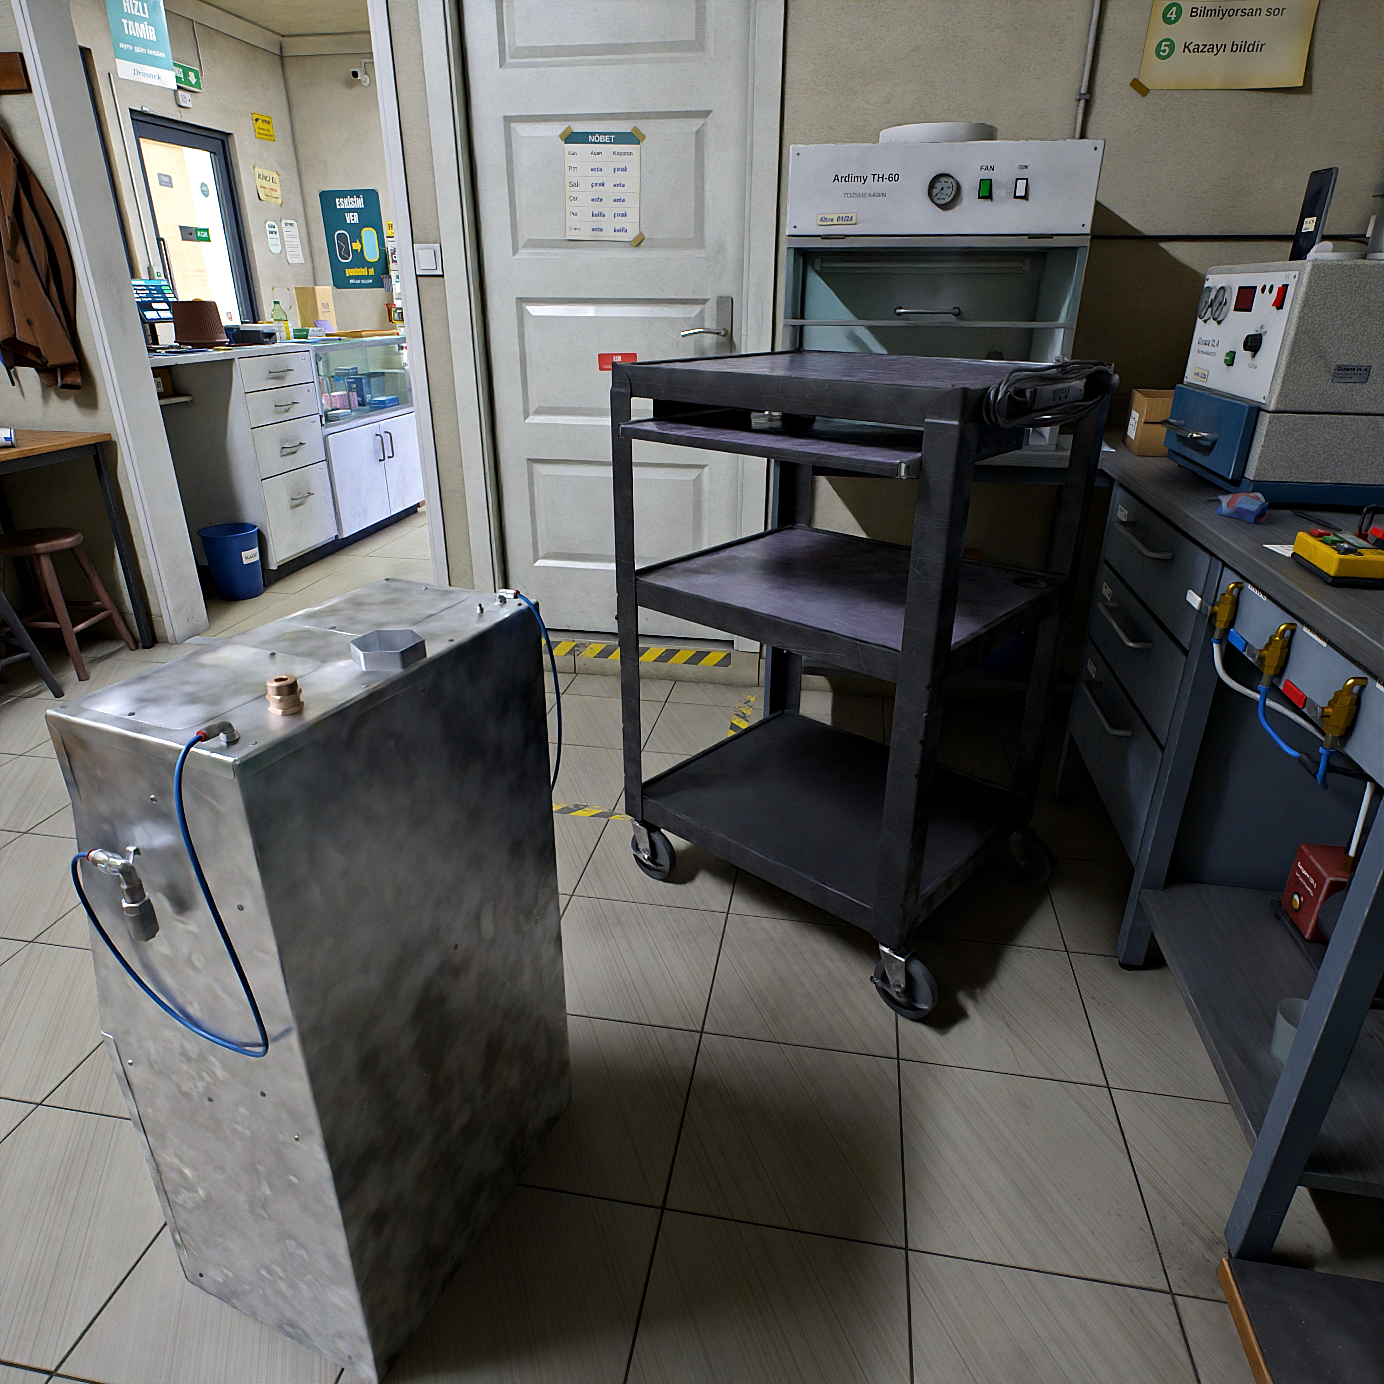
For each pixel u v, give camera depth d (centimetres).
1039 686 182.8
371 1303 101.5
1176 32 208.8
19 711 273.2
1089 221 182.8
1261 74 208.7
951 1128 138.8
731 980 168.3
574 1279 117.3
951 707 279.2
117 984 93.9
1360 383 137.9
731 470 272.4
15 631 270.8
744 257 243.2
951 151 182.1
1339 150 212.5
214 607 362.8
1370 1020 133.9
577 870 200.0
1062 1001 163.7
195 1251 112.2
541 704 113.9
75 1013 159.8
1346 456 142.2
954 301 235.2
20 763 243.4
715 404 145.1
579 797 228.6
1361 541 112.8
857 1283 117.0
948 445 120.6
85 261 274.8
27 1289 115.8
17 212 263.7
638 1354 109.1
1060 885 195.7
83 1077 147.0
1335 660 105.7
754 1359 108.7
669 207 246.9
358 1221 96.8
